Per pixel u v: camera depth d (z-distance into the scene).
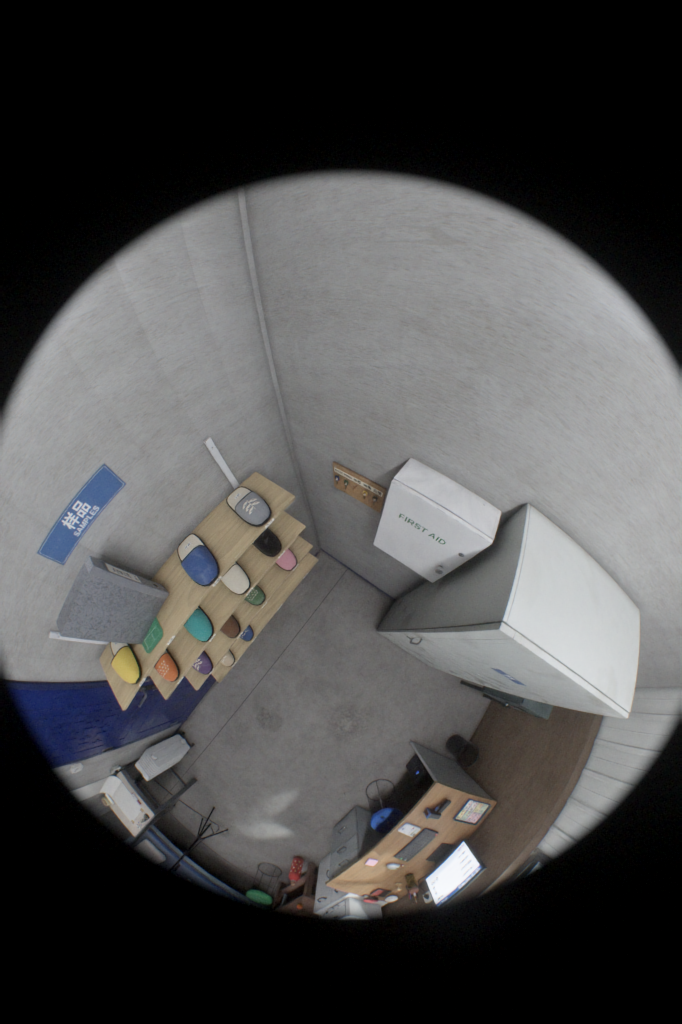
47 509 0.193
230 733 1.387
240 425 0.663
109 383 0.215
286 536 1.009
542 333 0.164
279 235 0.164
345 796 1.150
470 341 0.263
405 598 1.564
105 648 0.462
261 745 1.369
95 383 0.183
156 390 0.335
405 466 0.603
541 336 0.170
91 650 0.404
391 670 1.770
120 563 0.476
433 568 0.799
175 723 1.192
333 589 2.126
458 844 0.456
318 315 0.365
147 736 0.838
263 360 0.548
